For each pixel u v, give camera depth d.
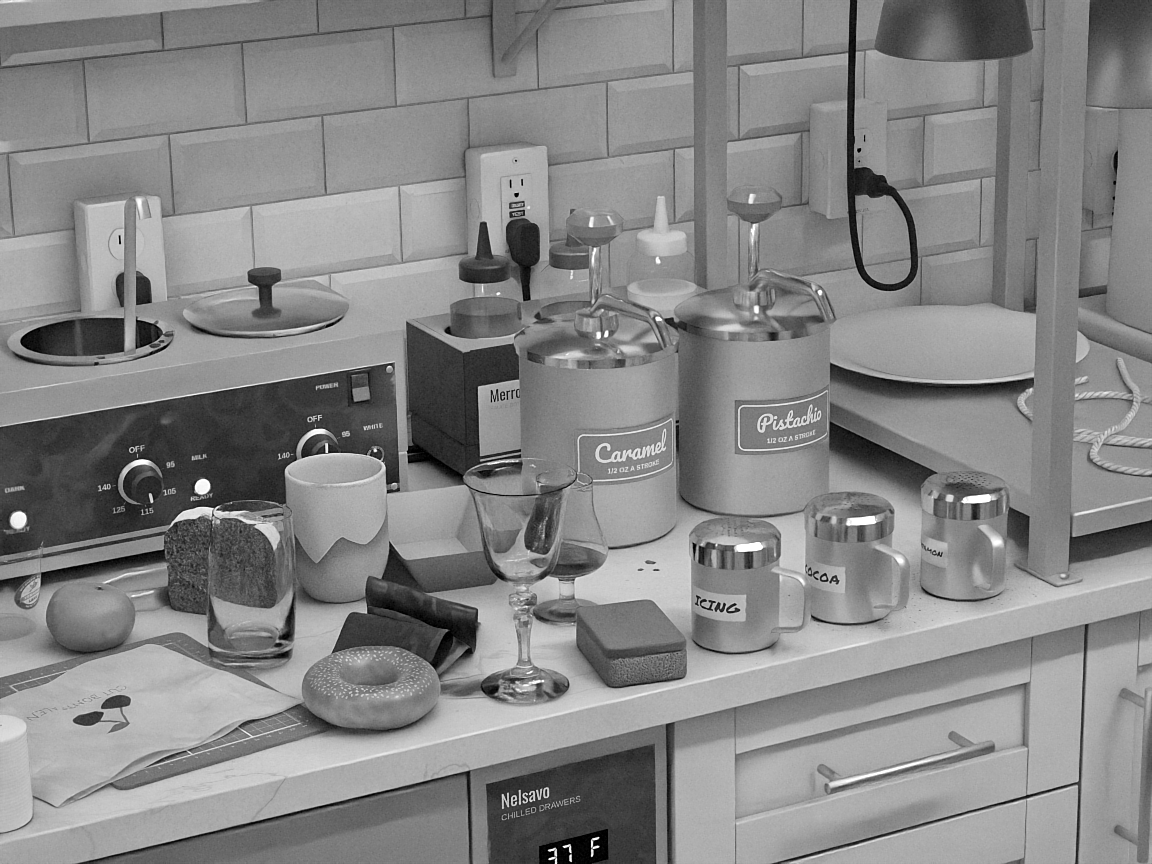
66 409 2.339
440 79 2.739
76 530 2.370
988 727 2.353
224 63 2.630
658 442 2.434
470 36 2.743
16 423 2.321
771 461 2.496
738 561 2.186
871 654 2.238
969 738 2.347
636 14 2.823
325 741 2.069
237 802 2.000
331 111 2.697
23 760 1.930
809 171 2.970
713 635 2.212
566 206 2.843
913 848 2.341
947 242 3.082
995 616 2.289
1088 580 2.352
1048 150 2.254
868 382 2.711
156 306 2.554
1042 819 2.401
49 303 2.610
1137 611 2.362
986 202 3.094
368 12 2.685
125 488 2.371
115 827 1.959
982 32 2.606
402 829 2.097
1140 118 2.856
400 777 2.059
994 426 2.574
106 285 2.588
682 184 2.903
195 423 2.396
